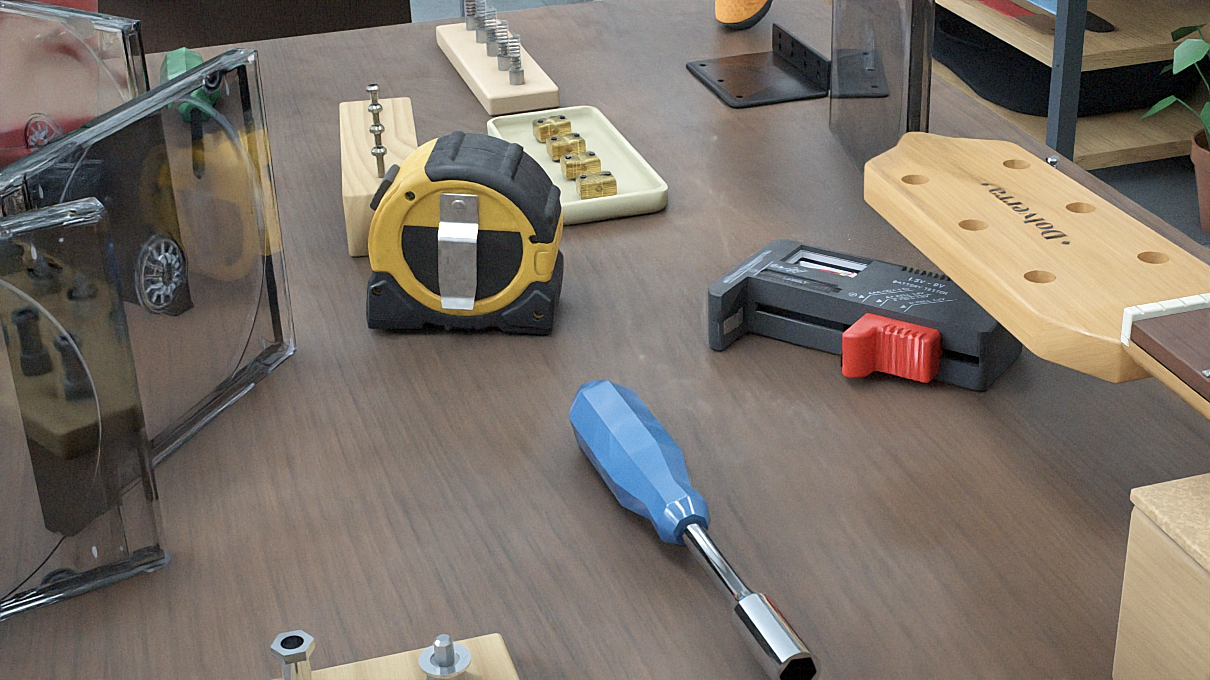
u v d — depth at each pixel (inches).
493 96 36.46
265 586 21.30
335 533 22.32
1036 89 125.71
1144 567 17.91
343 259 30.20
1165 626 17.70
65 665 20.01
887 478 23.03
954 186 24.22
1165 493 17.82
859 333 24.96
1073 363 20.37
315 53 41.22
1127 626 18.44
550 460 23.77
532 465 23.67
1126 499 22.35
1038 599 20.47
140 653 20.16
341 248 30.64
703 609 20.53
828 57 39.49
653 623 20.32
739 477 23.19
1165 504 17.63
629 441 22.22
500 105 36.55
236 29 115.50
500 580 21.23
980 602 20.46
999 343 25.06
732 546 21.71
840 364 25.25
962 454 23.51
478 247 26.60
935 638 19.86
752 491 22.86
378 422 24.91
